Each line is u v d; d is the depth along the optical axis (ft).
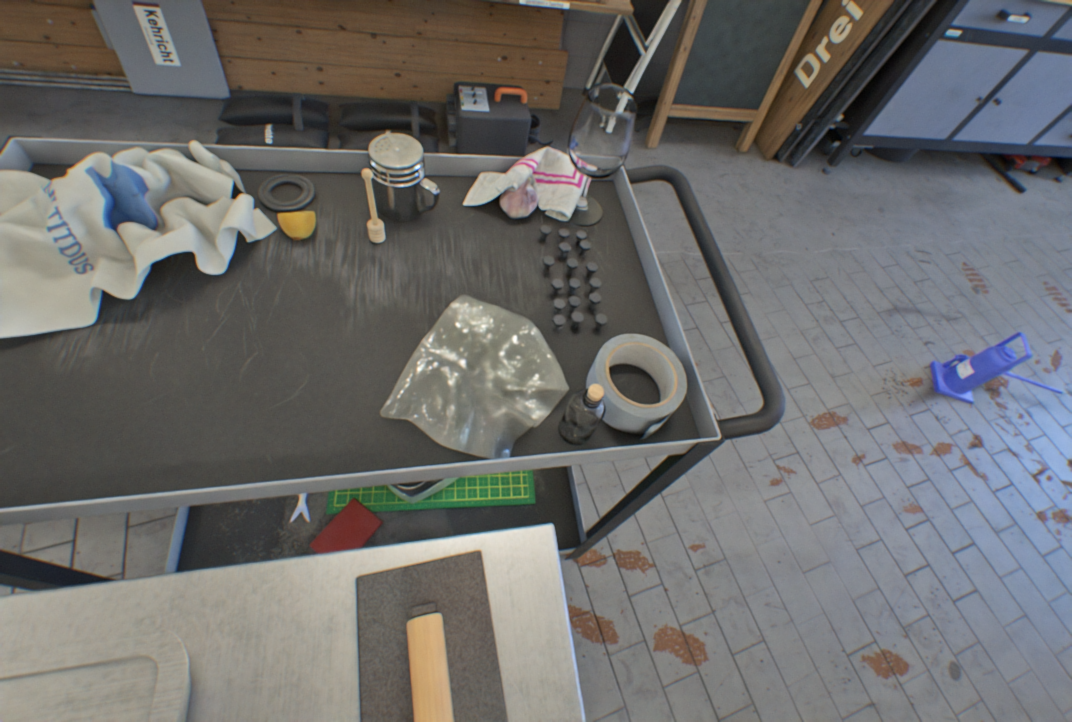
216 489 1.462
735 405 5.308
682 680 3.859
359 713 1.257
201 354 1.795
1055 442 5.784
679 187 2.565
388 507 3.538
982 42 6.399
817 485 4.963
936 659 4.261
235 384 1.757
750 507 4.717
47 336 1.736
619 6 5.361
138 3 5.620
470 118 6.167
